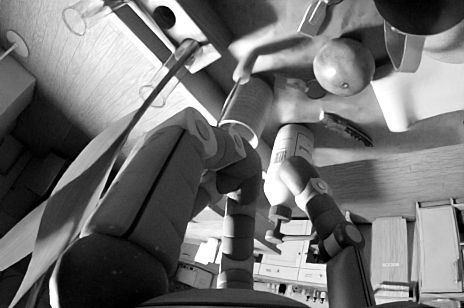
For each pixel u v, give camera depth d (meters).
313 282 1.969
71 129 2.556
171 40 0.275
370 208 2.097
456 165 1.290
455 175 1.367
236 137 0.102
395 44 0.201
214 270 3.148
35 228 0.143
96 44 1.340
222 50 0.280
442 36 0.156
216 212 0.949
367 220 2.323
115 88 1.684
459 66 0.224
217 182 0.112
